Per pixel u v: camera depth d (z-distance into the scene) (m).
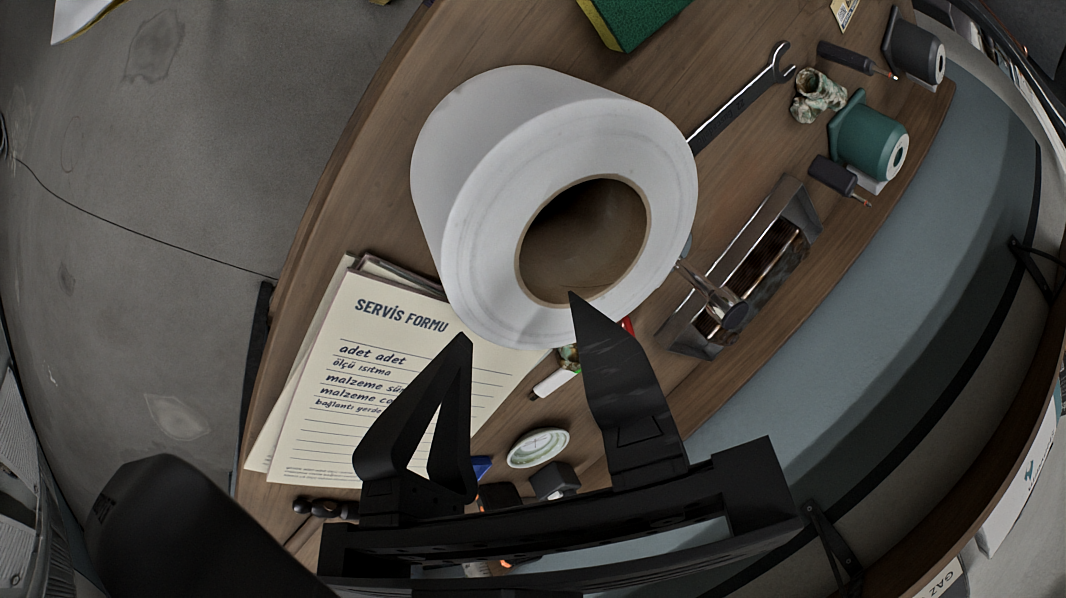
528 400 0.475
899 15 0.296
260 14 0.619
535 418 0.511
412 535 0.102
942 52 0.267
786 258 0.441
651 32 0.218
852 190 0.382
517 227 0.176
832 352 0.499
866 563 0.356
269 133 0.823
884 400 0.423
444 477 0.149
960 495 0.250
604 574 0.065
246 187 0.873
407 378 0.329
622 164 0.178
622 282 0.233
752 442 0.082
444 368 0.158
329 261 0.253
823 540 0.382
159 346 0.968
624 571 0.065
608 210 0.245
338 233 0.243
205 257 0.916
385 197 0.244
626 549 0.639
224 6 0.546
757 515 0.071
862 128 0.360
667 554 0.065
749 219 0.434
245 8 0.586
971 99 0.338
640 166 0.183
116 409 0.951
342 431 0.336
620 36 0.213
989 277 0.324
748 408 0.572
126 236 0.717
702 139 0.318
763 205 0.423
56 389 0.617
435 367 0.157
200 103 0.669
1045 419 0.115
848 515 0.408
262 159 0.853
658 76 0.268
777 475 0.075
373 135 0.214
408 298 0.277
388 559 0.124
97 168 0.533
